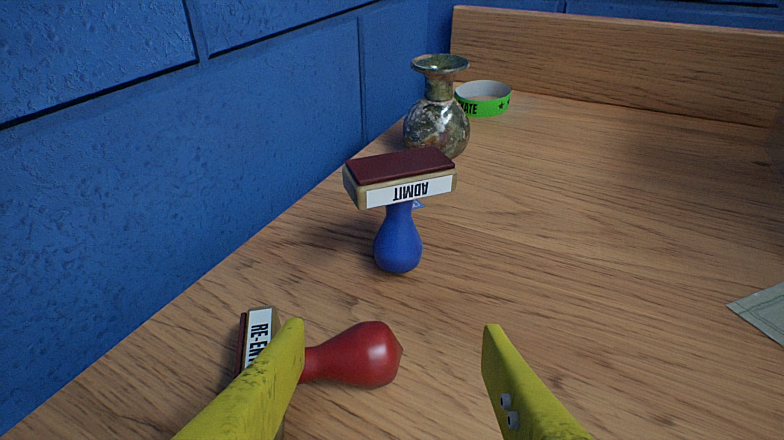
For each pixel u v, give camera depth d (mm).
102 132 250
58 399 218
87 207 254
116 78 249
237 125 340
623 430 204
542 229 329
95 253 265
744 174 393
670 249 309
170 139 291
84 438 202
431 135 382
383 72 523
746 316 257
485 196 366
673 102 497
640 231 326
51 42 217
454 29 563
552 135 460
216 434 59
